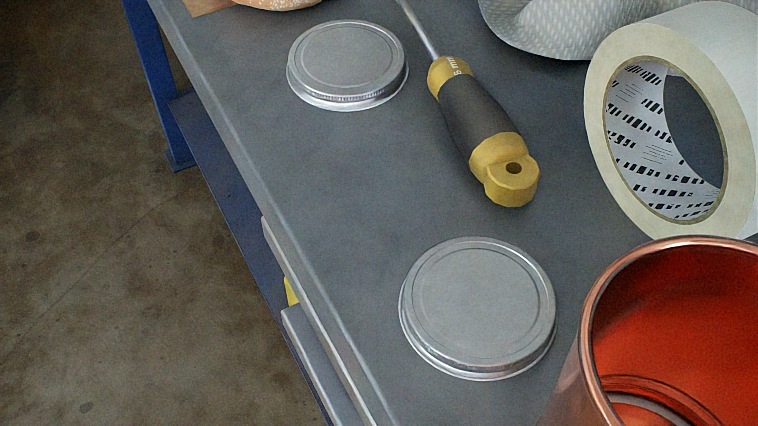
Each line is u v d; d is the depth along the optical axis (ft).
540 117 1.405
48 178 5.132
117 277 4.630
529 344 1.075
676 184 1.228
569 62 1.499
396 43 1.486
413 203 1.280
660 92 1.245
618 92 1.202
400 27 1.571
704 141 1.364
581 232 1.240
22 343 4.354
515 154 1.235
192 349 4.321
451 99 1.326
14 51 5.955
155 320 4.441
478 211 1.269
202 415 4.075
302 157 1.348
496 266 1.158
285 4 1.554
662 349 0.942
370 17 1.593
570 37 1.453
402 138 1.375
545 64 1.496
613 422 0.641
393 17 1.592
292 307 1.985
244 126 1.397
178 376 4.218
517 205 1.237
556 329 1.125
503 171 1.224
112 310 4.485
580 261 1.204
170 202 4.993
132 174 5.148
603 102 1.212
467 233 1.240
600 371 0.992
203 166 4.374
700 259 0.787
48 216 4.928
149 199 5.010
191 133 4.539
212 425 4.040
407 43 1.539
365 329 1.131
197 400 4.129
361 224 1.254
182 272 4.649
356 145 1.365
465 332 1.087
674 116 1.404
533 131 1.383
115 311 4.481
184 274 4.640
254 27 1.575
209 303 4.510
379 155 1.349
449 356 1.064
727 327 0.858
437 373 1.086
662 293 0.843
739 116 0.953
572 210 1.268
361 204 1.280
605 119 1.223
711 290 0.825
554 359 1.098
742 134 0.959
